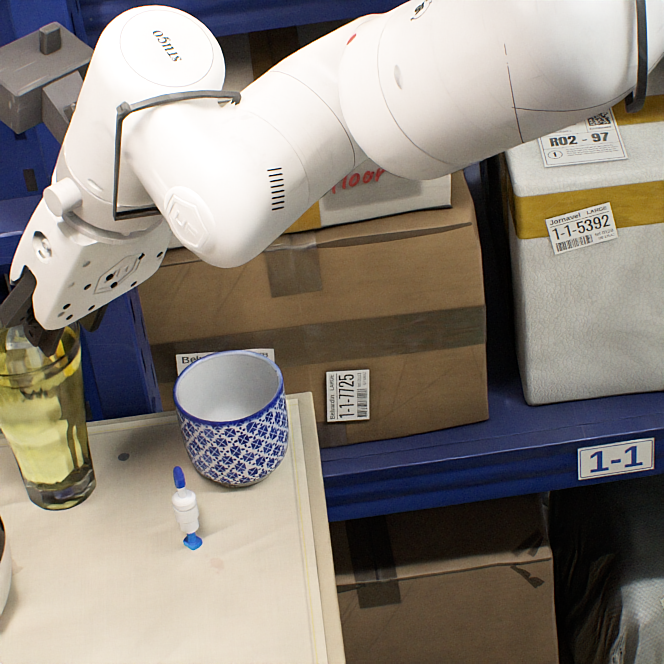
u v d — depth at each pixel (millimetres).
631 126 1638
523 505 1934
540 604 1917
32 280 1131
